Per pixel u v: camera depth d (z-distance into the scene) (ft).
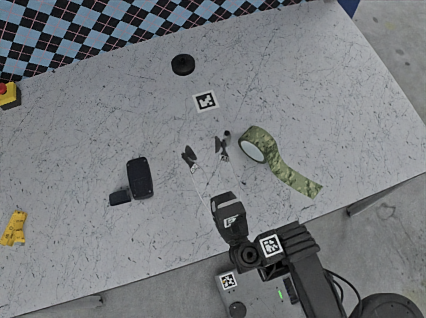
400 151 2.966
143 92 3.283
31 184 2.876
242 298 4.117
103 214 2.754
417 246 4.832
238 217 1.849
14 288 2.478
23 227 2.702
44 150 3.024
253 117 3.139
